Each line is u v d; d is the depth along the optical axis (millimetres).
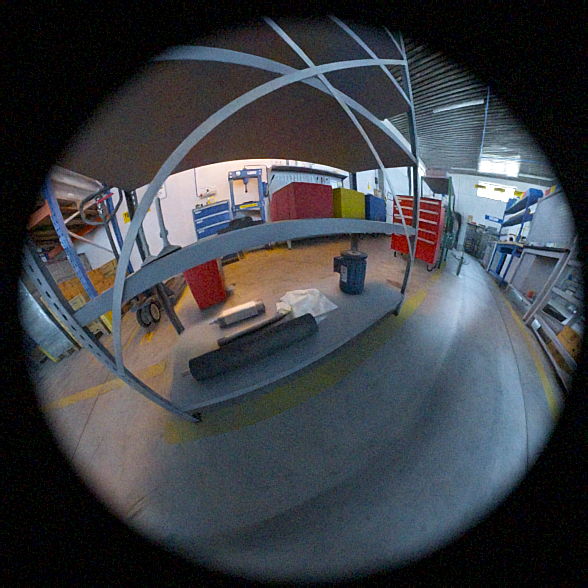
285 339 431
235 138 204
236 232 181
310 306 661
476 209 3058
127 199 165
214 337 522
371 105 180
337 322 563
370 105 182
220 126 134
